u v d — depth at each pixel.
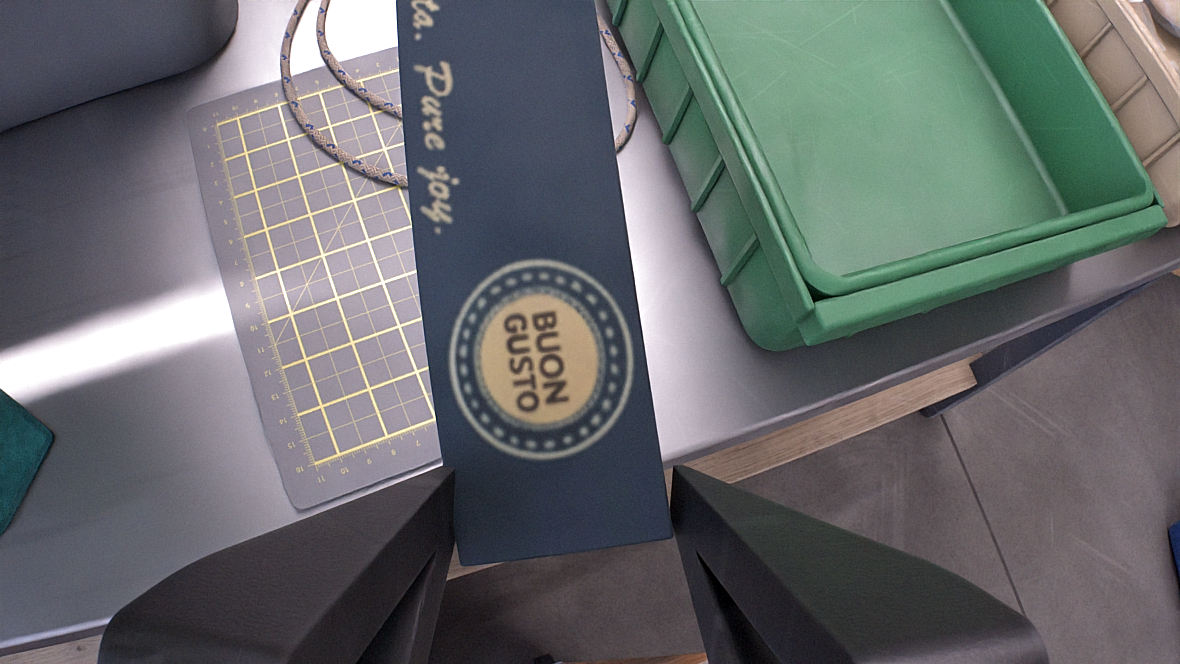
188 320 0.392
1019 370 1.592
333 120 0.455
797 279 0.393
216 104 0.439
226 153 0.429
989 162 0.564
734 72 0.531
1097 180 0.532
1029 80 0.566
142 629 0.063
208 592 0.074
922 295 0.409
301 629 0.070
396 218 0.443
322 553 0.090
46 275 0.375
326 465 0.383
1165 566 1.510
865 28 0.583
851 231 0.506
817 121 0.533
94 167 0.405
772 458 1.184
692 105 0.454
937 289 0.413
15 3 0.323
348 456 0.388
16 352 0.354
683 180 0.486
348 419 0.395
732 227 0.446
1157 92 0.557
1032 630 0.073
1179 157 0.559
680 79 0.460
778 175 0.508
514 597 1.190
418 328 0.423
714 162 0.447
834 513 1.374
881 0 0.601
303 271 0.417
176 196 0.414
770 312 0.431
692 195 0.480
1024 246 0.442
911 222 0.522
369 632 0.089
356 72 0.471
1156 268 0.595
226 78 0.450
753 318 0.448
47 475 0.338
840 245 0.499
